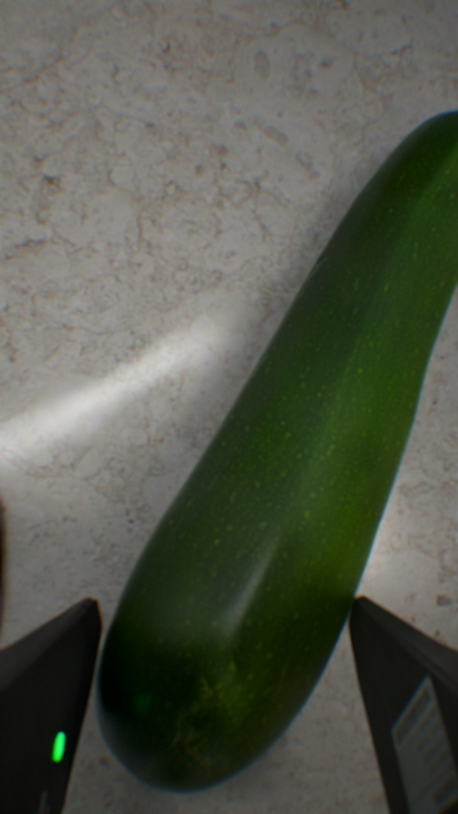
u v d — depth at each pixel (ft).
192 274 0.601
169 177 0.607
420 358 0.495
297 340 0.488
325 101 0.634
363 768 0.576
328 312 0.488
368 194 0.532
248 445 0.456
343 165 0.630
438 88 0.651
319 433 0.447
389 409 0.469
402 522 0.602
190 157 0.612
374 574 0.594
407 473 0.608
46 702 0.341
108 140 0.604
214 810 0.557
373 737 0.411
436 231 0.502
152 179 0.605
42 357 0.577
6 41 0.601
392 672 0.363
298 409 0.457
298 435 0.449
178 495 0.475
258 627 0.403
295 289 0.612
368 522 0.459
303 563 0.421
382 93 0.642
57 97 0.602
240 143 0.619
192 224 0.606
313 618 0.420
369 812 0.573
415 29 0.654
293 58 0.635
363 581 0.593
